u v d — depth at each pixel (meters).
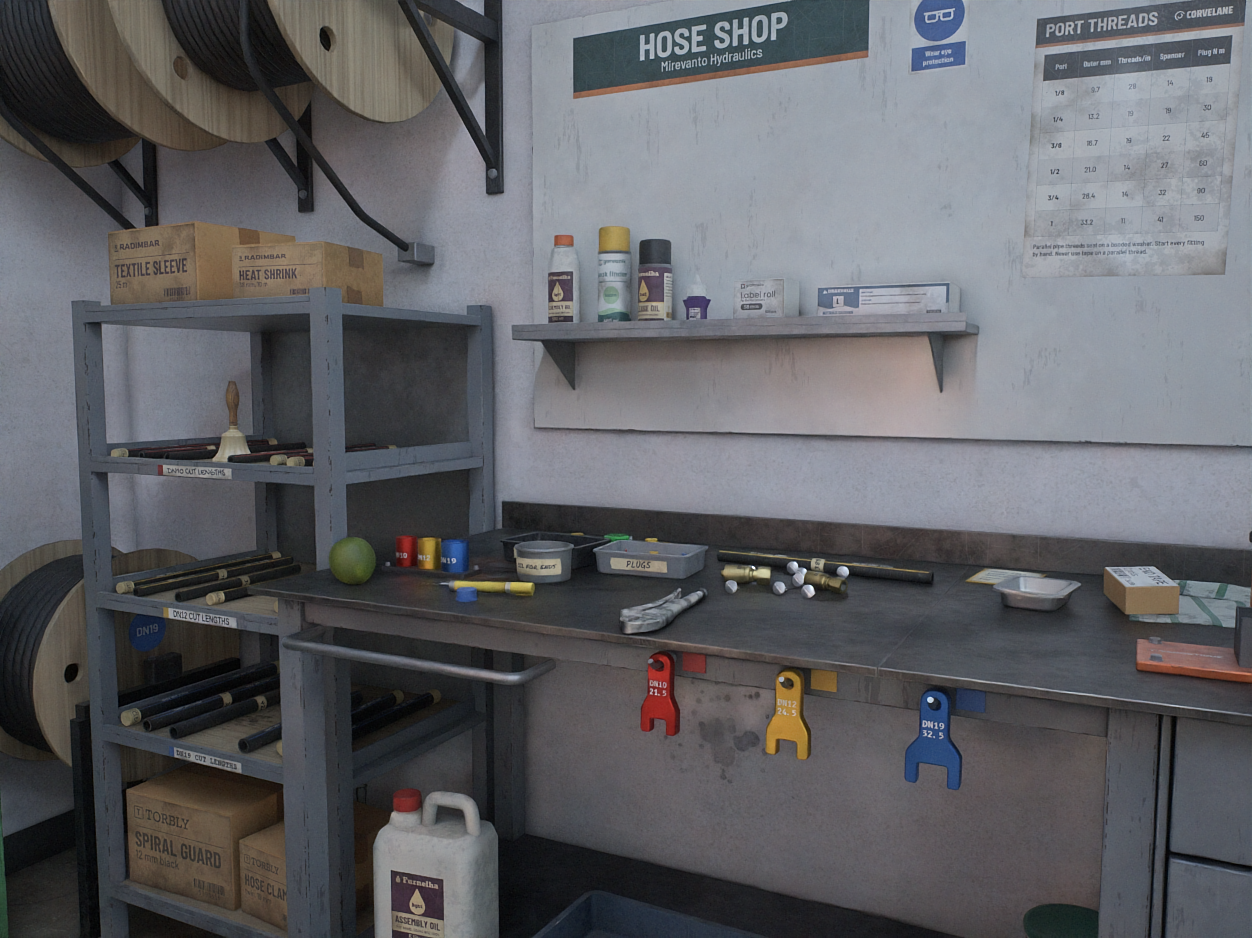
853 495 1.877
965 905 1.842
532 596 1.513
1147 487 1.656
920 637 1.273
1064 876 1.761
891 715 1.877
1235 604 1.451
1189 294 1.594
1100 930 1.098
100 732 2.103
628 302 1.958
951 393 1.769
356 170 2.344
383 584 1.600
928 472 1.813
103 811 2.119
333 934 1.845
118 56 2.041
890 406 1.818
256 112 2.155
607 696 2.148
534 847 2.154
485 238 2.198
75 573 2.329
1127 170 1.620
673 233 1.982
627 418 2.058
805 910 1.898
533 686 2.231
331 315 1.750
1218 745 1.020
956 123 1.731
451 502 2.256
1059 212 1.669
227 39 1.921
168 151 2.616
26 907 2.348
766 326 1.762
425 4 1.919
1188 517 1.633
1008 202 1.704
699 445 2.009
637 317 2.031
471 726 2.177
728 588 1.534
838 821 1.939
